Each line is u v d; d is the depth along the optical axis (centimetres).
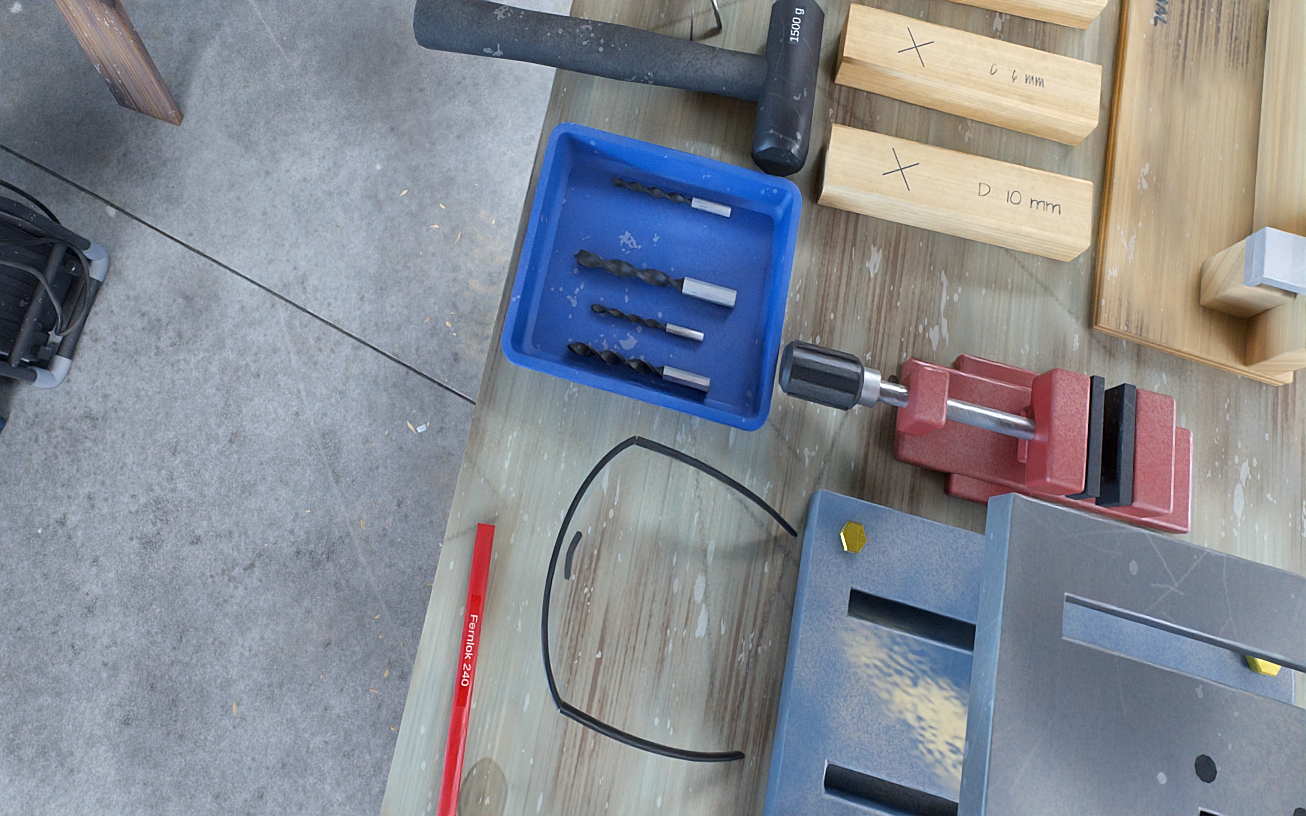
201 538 130.5
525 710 44.6
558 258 50.0
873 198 48.3
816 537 43.4
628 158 50.2
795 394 44.7
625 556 46.4
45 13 151.9
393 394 135.5
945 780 40.7
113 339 138.0
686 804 43.5
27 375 128.6
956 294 49.6
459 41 51.7
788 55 48.6
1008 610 24.9
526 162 144.5
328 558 129.7
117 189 144.0
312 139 145.9
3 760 123.6
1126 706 24.3
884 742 41.1
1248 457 47.3
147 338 138.0
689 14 54.0
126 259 141.1
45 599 128.7
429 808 43.5
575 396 48.4
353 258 140.8
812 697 41.6
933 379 43.0
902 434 46.3
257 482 132.5
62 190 144.0
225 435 134.2
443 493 131.9
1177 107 51.0
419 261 140.6
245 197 143.5
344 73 148.8
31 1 152.4
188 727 124.3
